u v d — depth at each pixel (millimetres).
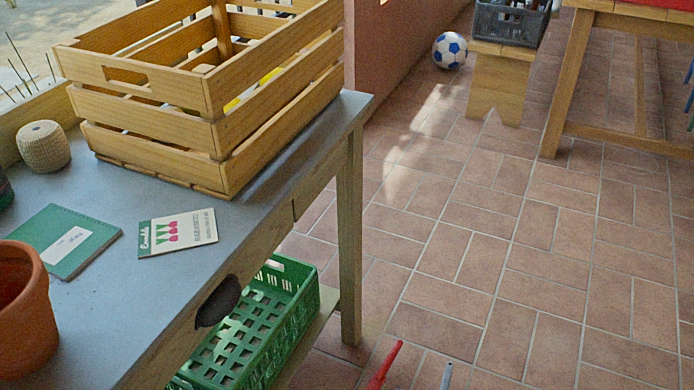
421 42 3083
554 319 1564
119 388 527
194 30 988
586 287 1665
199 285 626
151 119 717
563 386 1381
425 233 1887
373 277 1716
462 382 1399
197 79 629
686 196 2040
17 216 734
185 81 641
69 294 615
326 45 900
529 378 1404
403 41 2754
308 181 911
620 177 2149
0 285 541
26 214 738
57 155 810
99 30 785
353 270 1282
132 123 743
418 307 1614
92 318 585
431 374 1421
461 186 2111
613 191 2072
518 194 2064
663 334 1507
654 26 1787
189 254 669
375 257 1794
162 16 901
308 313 1315
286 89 811
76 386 515
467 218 1950
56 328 548
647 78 2926
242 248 695
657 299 1616
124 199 764
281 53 768
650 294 1633
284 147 872
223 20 1025
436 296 1647
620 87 2831
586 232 1877
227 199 750
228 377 1209
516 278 1703
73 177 811
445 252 1806
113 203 756
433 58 2977
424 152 2319
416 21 2878
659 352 1456
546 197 2046
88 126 803
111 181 801
